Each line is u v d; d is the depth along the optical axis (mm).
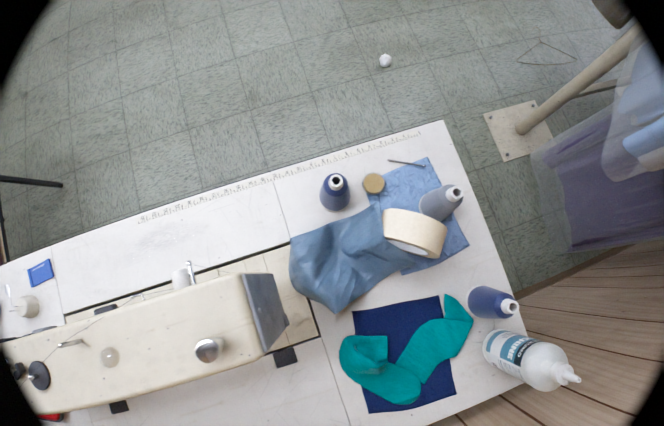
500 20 1590
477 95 1499
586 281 1100
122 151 1405
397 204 609
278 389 545
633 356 515
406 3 1588
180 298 308
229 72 1488
